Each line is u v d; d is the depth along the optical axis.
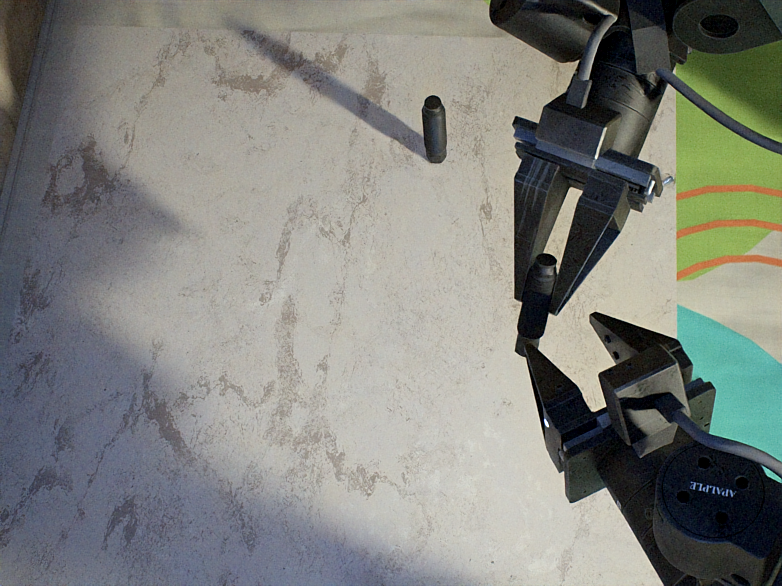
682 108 1.232
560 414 0.854
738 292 1.151
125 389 1.148
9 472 1.122
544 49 0.922
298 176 1.226
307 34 1.293
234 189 1.225
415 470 1.101
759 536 0.732
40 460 1.125
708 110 0.895
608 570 1.056
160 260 1.198
